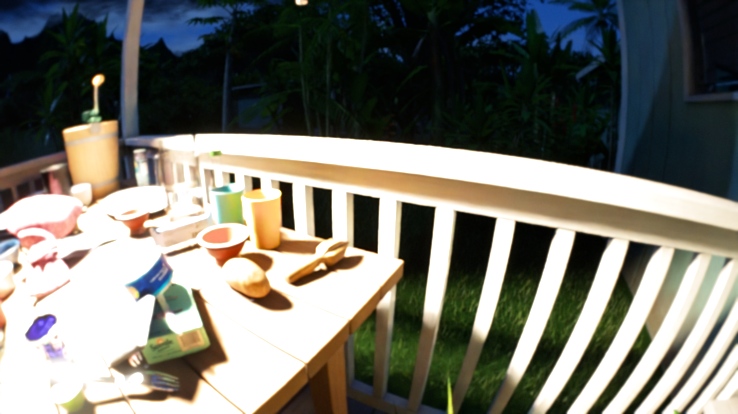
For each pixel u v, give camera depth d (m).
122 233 0.597
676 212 0.309
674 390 0.590
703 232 0.300
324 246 0.530
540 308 0.519
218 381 0.261
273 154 0.702
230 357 0.301
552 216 0.473
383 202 0.638
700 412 0.271
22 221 0.306
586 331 0.472
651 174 1.420
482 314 0.587
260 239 0.574
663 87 1.173
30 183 0.795
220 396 0.241
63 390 0.141
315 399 0.659
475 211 0.545
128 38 1.160
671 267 0.996
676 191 0.341
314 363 0.325
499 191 0.513
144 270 0.299
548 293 0.505
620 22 1.739
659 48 1.131
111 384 0.190
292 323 0.378
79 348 0.227
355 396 0.875
